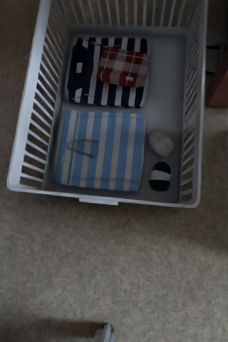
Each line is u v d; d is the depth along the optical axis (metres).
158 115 0.927
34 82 0.759
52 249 0.865
